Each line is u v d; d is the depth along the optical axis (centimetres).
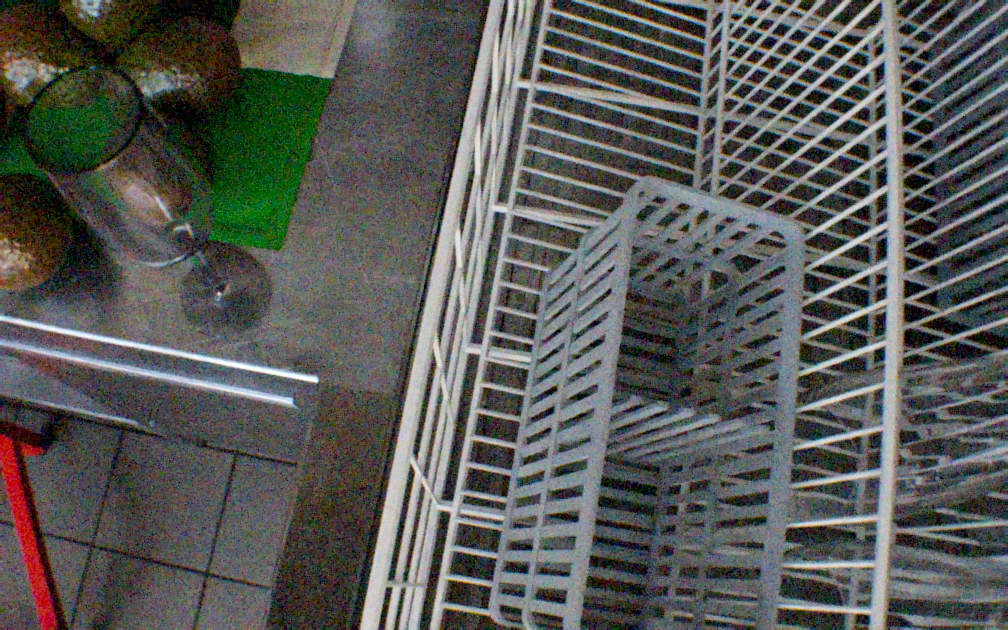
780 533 34.5
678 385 48.2
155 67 51.4
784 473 35.4
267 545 135.3
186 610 131.9
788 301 38.5
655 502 46.9
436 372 37.1
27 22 50.6
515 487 44.5
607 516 46.0
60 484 138.2
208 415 97.1
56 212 49.6
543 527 38.2
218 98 53.9
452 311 37.9
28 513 123.3
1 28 50.4
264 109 57.6
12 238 47.0
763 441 37.7
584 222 53.7
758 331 40.6
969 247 47.1
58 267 50.9
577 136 52.6
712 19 58.2
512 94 56.9
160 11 53.5
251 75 58.5
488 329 47.9
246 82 58.3
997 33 47.9
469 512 48.0
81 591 132.8
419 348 30.3
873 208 53.4
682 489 45.1
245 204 55.3
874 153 54.7
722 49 54.0
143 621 131.3
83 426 141.5
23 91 51.9
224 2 60.6
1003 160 45.6
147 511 137.0
